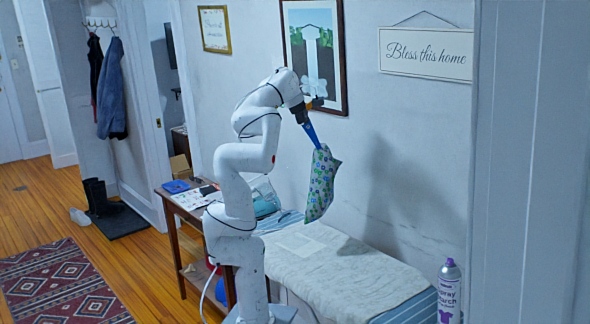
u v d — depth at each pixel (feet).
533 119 1.164
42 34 18.492
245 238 5.053
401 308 5.310
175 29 9.945
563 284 1.165
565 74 1.042
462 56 4.939
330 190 6.130
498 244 1.329
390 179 6.233
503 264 1.333
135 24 12.199
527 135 1.186
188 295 11.005
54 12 14.535
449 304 4.754
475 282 1.445
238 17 8.090
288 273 6.096
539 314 1.237
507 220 1.288
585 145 1.054
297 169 7.839
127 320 10.300
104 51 14.156
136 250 13.110
